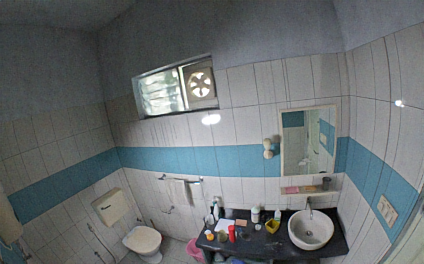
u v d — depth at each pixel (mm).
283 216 1131
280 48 896
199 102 1305
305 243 715
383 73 421
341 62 760
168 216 1694
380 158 483
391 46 322
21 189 621
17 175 617
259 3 861
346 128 834
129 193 1814
